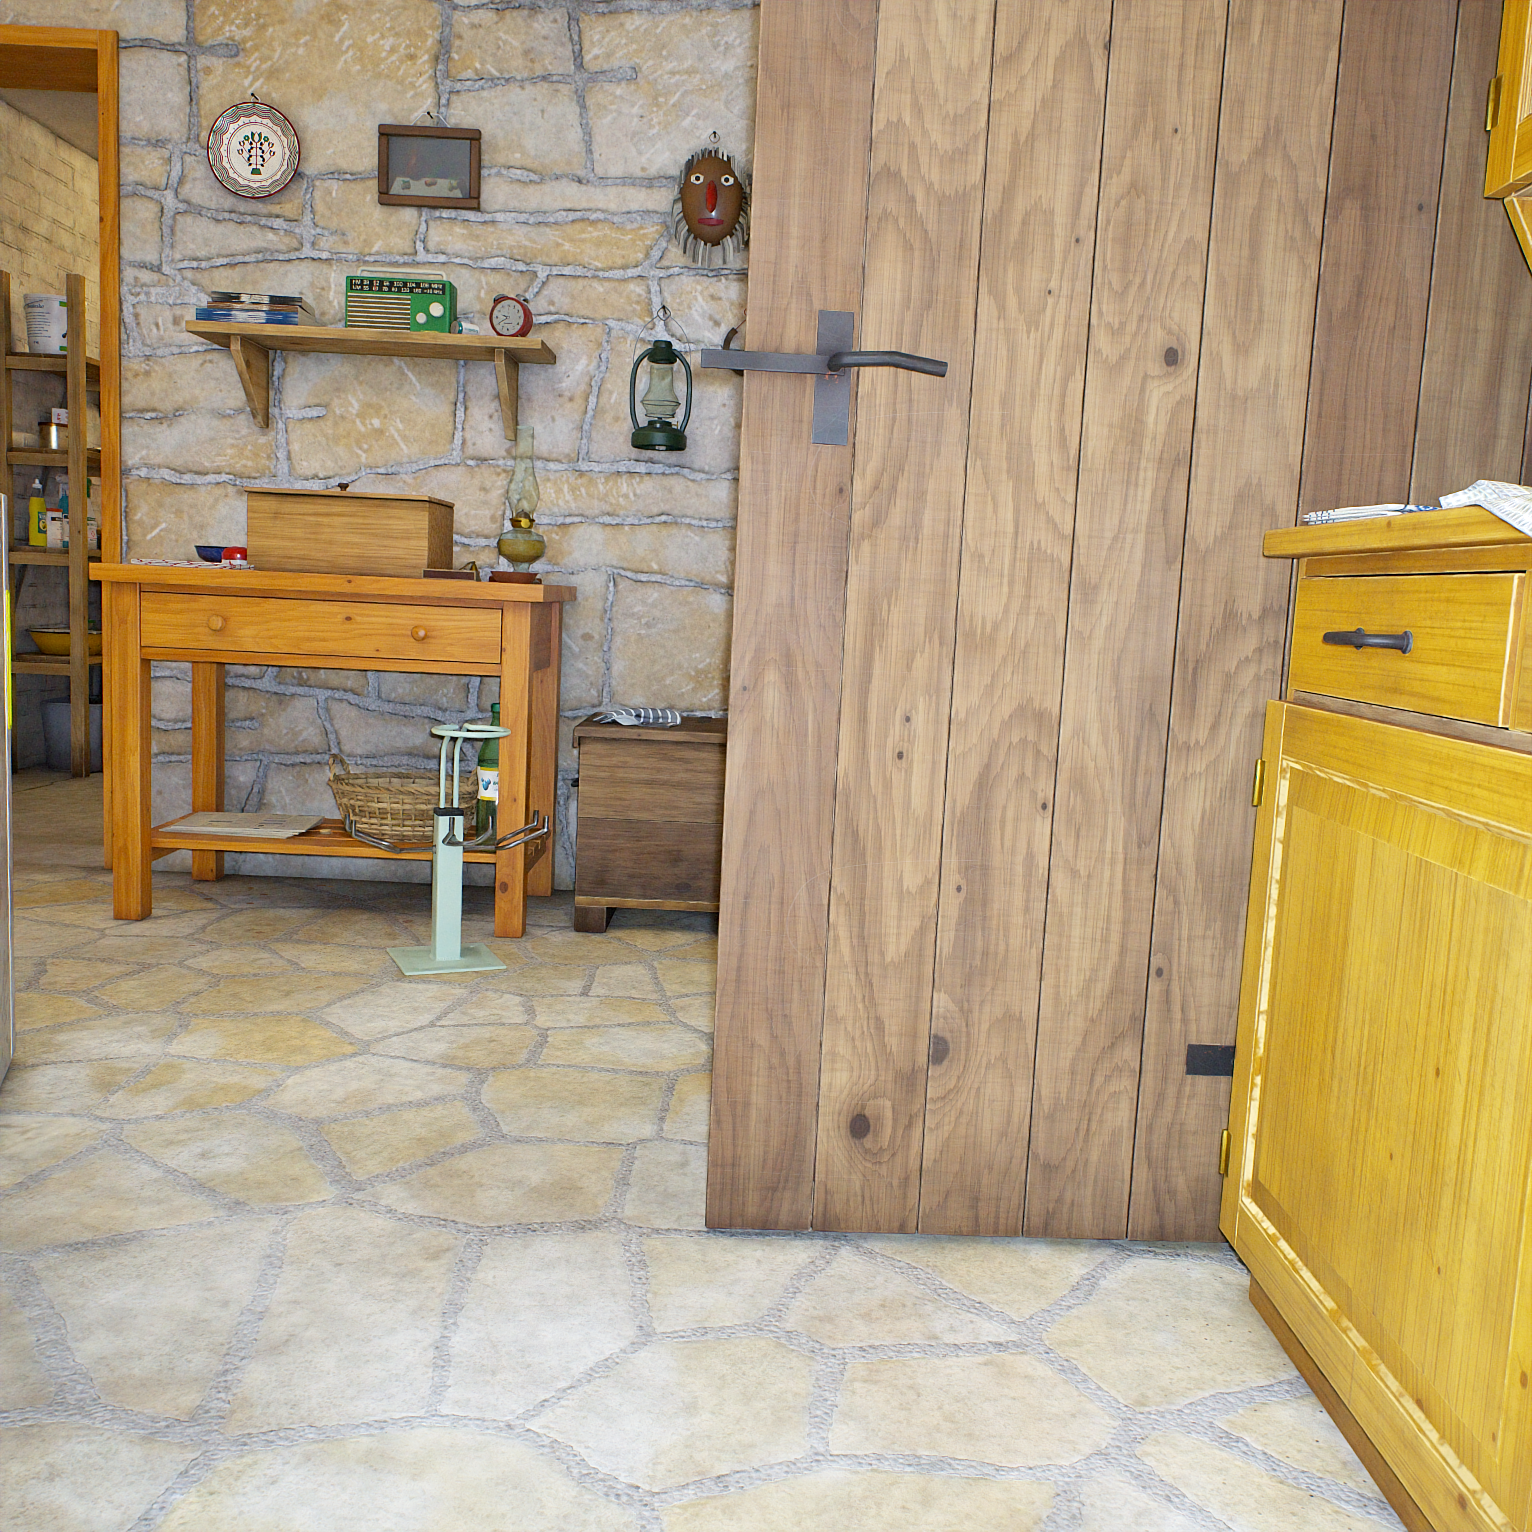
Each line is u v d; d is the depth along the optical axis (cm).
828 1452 130.2
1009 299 159.8
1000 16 156.1
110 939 293.7
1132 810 167.6
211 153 337.9
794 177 157.3
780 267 158.4
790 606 163.0
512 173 341.5
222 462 349.1
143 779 307.8
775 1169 171.3
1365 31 157.8
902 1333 151.8
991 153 157.8
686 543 352.3
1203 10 156.9
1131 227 159.4
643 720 327.4
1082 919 169.0
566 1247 167.5
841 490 161.7
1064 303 160.1
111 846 359.2
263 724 357.1
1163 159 158.6
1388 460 163.8
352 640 303.0
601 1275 161.2
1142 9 156.6
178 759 358.2
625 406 348.1
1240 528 164.1
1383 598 130.2
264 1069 222.1
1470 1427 105.5
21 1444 125.4
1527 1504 98.8
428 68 338.4
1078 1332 153.8
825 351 159.4
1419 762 118.4
